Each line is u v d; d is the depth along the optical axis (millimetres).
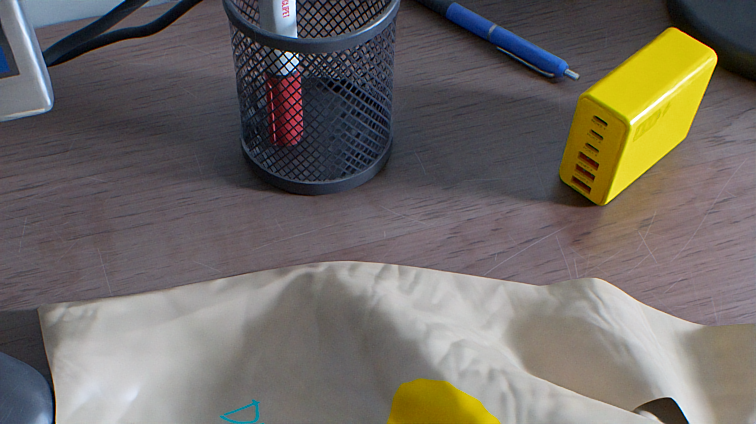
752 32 537
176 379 436
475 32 558
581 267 474
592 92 452
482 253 479
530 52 542
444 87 540
